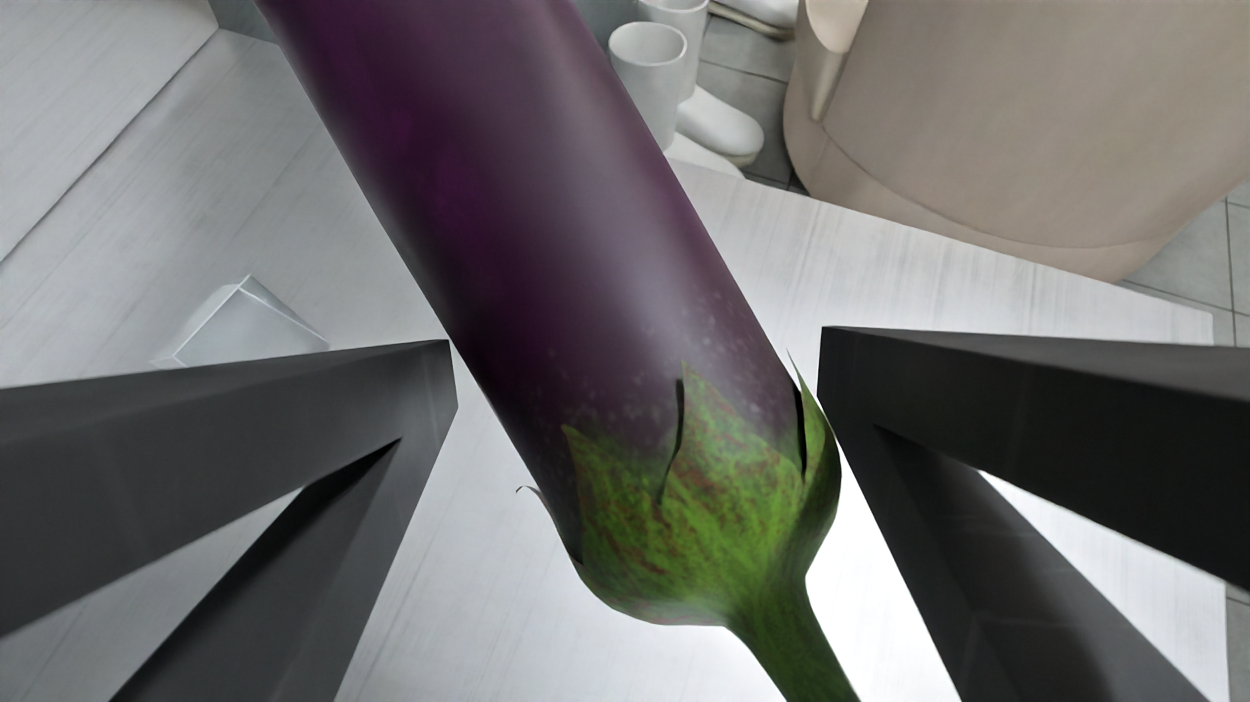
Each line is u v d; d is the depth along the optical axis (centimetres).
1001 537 7.1
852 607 33.0
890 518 8.0
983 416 6.1
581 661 31.5
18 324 37.9
